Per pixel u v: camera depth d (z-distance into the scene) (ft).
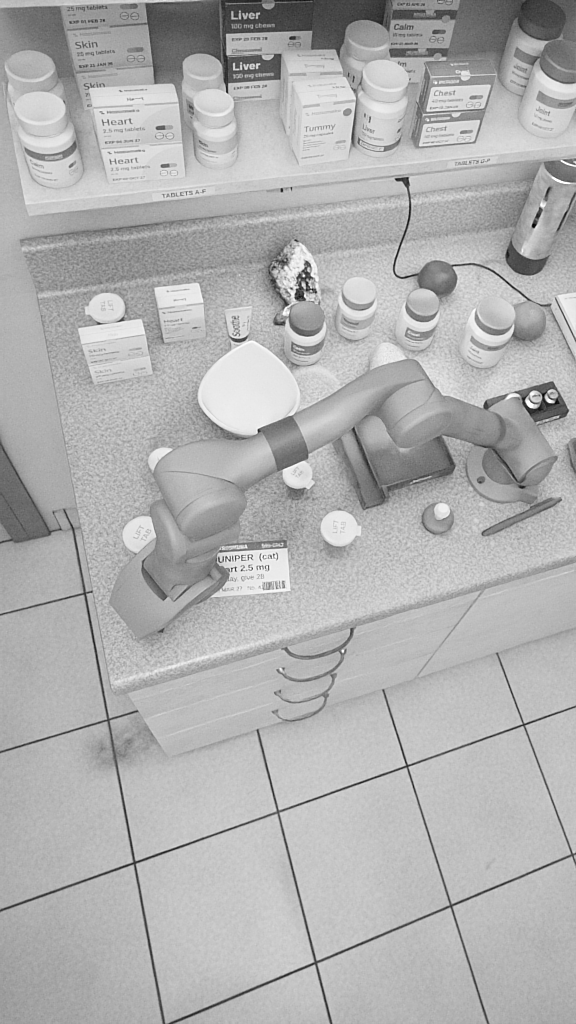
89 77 3.003
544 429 4.327
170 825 5.765
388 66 3.093
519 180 4.663
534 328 4.448
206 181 3.070
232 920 5.582
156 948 5.427
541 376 4.479
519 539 4.008
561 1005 5.736
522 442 3.689
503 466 3.867
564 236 4.990
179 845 5.723
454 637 5.265
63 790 5.734
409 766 6.261
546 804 6.325
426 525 3.912
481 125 3.503
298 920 5.657
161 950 5.428
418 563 3.849
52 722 5.913
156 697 4.028
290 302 4.266
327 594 3.696
